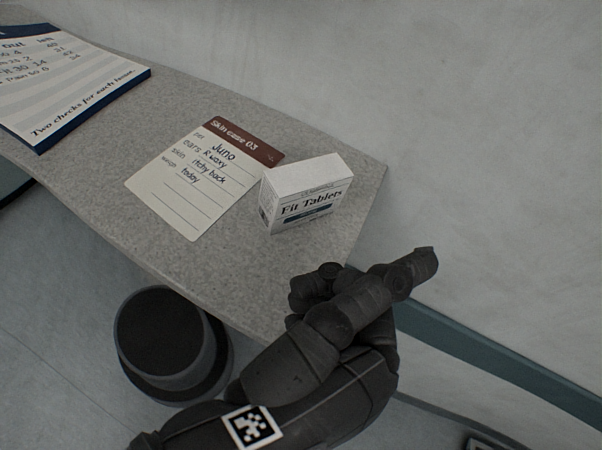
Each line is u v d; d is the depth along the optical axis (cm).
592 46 19.6
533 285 39.8
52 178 27.3
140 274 118.8
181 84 39.6
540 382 55.1
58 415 81.8
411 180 38.7
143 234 26.6
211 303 24.8
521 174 29.8
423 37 25.3
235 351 111.4
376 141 37.1
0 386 82.9
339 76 32.9
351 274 16.7
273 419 9.9
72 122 30.7
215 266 26.6
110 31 40.9
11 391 82.7
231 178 31.9
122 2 35.8
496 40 22.0
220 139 34.7
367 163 37.7
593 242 30.1
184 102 37.5
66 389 86.2
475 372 68.3
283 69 35.2
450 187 36.4
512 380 59.9
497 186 32.7
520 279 40.4
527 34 20.6
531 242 35.1
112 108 34.7
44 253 110.7
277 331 24.7
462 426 107.4
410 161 36.8
